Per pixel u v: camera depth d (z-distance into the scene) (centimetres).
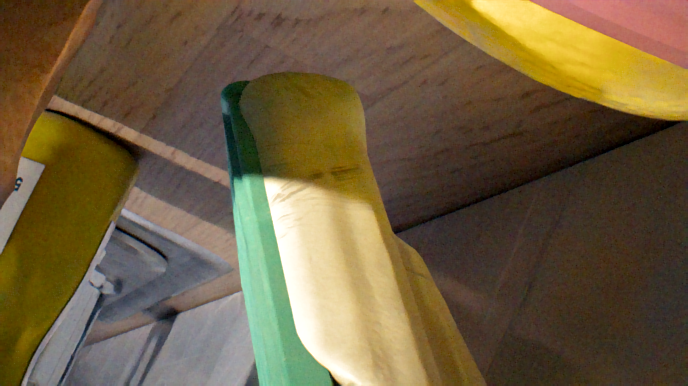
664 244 29.9
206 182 59.2
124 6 43.2
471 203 45.7
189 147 55.2
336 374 12.2
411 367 12.2
